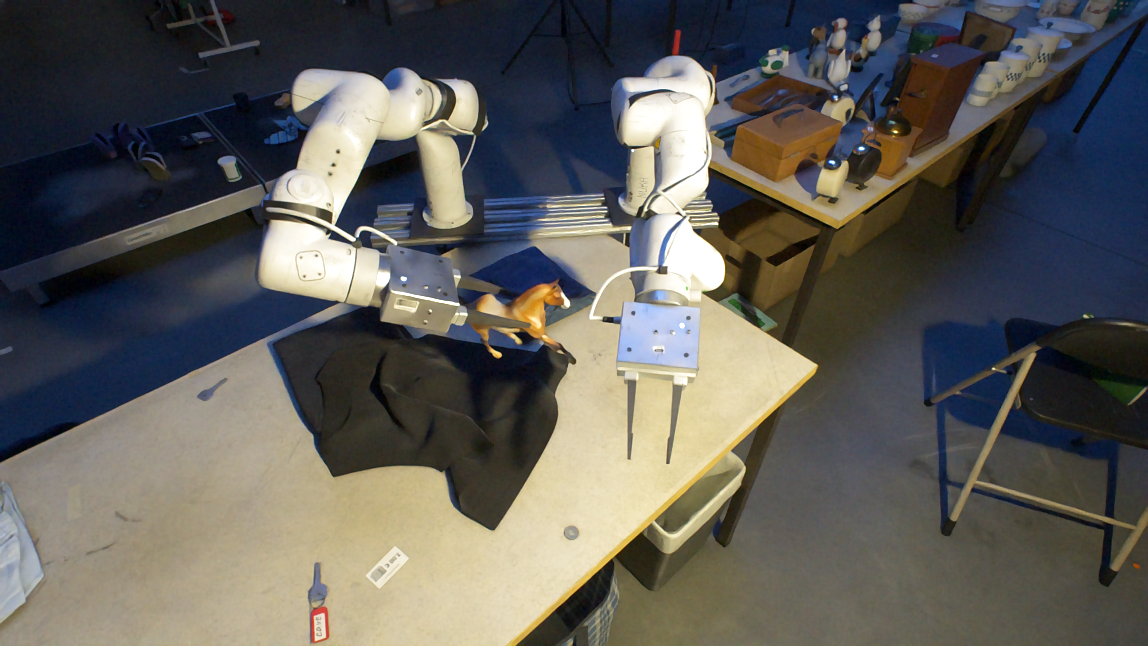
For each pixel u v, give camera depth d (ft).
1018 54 6.822
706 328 4.069
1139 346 4.002
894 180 5.539
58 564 2.851
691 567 5.295
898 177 5.581
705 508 4.355
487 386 3.625
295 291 2.317
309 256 2.271
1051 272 8.412
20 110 12.411
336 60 14.503
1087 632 4.884
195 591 2.761
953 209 9.616
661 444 3.370
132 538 2.951
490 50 15.013
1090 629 4.901
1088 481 5.931
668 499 3.118
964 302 7.934
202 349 7.275
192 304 7.887
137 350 7.261
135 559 2.872
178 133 9.987
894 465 6.072
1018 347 5.289
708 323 4.106
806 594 5.120
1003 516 5.653
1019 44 7.223
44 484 3.172
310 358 3.774
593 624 4.078
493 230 4.753
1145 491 5.846
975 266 8.511
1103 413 4.760
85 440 3.382
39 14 17.358
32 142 11.334
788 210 5.476
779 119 5.671
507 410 3.515
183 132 10.014
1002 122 10.219
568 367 3.803
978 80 6.635
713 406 3.571
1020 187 10.132
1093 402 4.843
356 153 2.736
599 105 12.559
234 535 2.965
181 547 2.918
